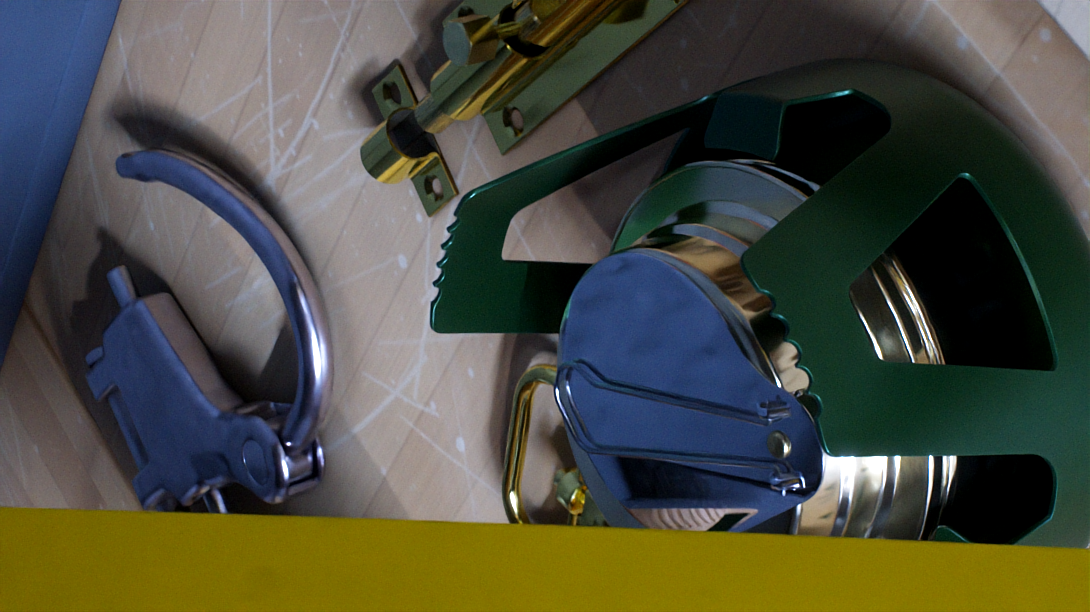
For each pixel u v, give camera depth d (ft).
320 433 1.936
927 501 1.218
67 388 2.287
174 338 2.025
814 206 1.172
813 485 1.188
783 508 1.211
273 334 1.953
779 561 0.290
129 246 2.109
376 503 1.896
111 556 0.285
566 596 0.278
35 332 2.310
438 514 1.829
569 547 0.292
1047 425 1.206
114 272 2.077
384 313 1.814
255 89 1.875
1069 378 1.212
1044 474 1.287
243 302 1.978
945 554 0.295
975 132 1.243
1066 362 1.211
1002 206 1.216
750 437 1.217
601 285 1.280
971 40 1.288
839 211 1.175
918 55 1.321
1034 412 1.199
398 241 1.773
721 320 1.210
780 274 1.138
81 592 0.275
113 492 2.266
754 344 1.199
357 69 1.756
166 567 0.282
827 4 1.365
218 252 1.988
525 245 1.651
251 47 1.863
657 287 1.243
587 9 1.498
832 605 0.278
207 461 1.999
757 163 1.278
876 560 0.292
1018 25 1.260
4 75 1.986
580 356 1.311
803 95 1.254
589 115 1.559
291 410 1.889
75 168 2.151
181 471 2.038
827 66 1.303
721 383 1.223
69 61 2.020
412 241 1.759
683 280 1.225
